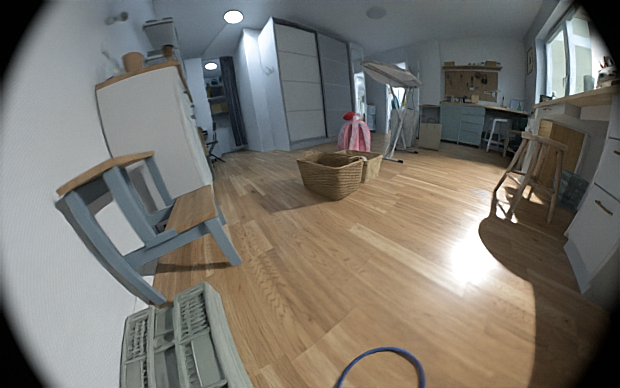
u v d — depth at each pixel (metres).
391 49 2.617
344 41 2.167
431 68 2.152
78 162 0.140
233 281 0.400
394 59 2.718
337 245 0.510
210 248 0.540
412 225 0.534
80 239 0.119
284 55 1.748
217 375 0.127
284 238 0.573
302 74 2.051
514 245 0.275
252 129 2.808
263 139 2.637
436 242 0.429
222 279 0.405
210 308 0.244
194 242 0.576
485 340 0.121
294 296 0.354
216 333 0.196
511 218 0.385
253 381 0.161
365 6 1.250
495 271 0.246
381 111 3.767
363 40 2.357
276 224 0.662
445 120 2.164
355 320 0.276
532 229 0.275
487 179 0.774
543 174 0.430
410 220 0.563
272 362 0.202
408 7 1.063
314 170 0.811
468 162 1.173
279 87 1.902
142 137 0.383
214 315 0.239
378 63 0.781
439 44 1.731
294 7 1.297
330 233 0.571
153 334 0.157
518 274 0.190
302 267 0.442
